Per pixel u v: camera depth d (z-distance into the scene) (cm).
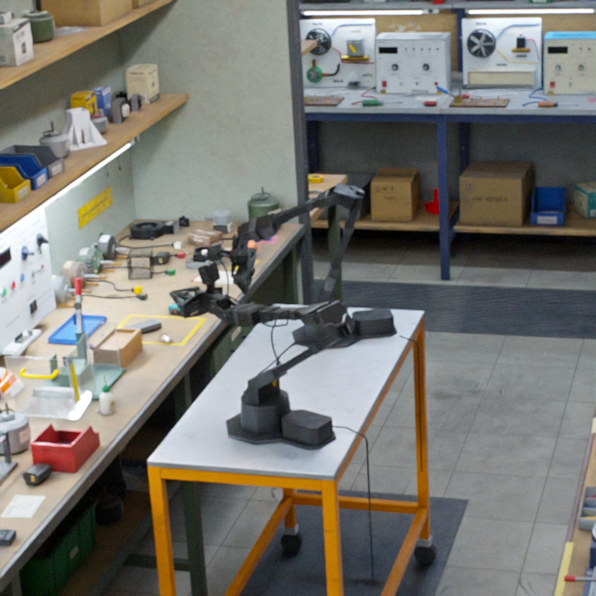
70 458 375.4
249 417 389.1
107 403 406.6
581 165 767.9
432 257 775.7
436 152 785.5
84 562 457.1
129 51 552.3
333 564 376.4
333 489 369.1
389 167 795.0
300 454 379.0
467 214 748.3
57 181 449.5
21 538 347.3
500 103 709.8
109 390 406.8
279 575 492.1
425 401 474.3
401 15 763.6
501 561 493.4
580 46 714.9
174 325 467.1
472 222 749.0
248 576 456.1
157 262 520.1
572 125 762.1
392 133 788.3
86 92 509.0
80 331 430.7
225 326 472.8
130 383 427.1
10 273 441.4
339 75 763.7
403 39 736.0
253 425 389.0
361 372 424.8
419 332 461.3
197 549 467.7
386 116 722.0
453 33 759.8
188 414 405.0
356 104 729.1
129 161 565.8
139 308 482.7
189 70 548.7
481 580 483.2
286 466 373.3
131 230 549.2
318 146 801.4
